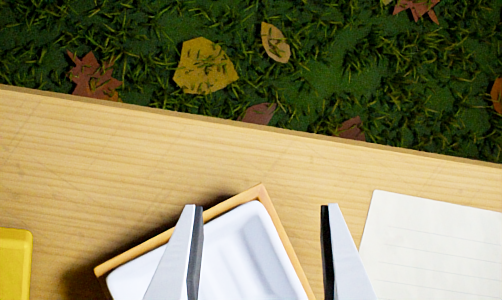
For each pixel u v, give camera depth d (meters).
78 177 0.617
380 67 1.428
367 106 1.438
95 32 1.345
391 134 1.454
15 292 0.595
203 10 1.343
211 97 1.374
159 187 0.628
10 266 0.591
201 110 1.396
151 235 0.634
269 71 1.400
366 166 0.649
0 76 1.335
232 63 1.388
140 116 0.615
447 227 0.669
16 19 1.321
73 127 0.609
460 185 0.665
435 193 0.663
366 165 0.649
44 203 0.617
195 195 0.633
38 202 0.616
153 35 1.360
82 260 0.630
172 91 1.382
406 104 1.448
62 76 1.350
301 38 1.398
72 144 0.612
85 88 1.339
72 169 0.615
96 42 1.348
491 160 1.461
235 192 0.637
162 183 0.628
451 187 0.664
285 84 1.409
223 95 1.397
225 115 1.404
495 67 1.460
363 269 0.218
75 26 1.338
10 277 0.593
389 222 0.660
